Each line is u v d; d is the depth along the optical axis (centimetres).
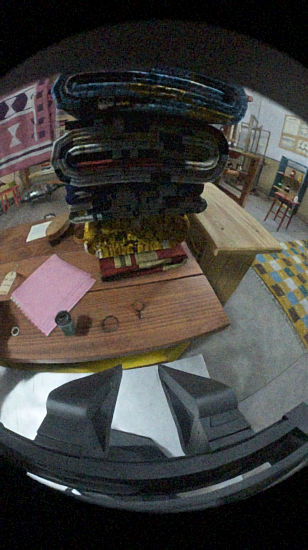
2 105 15.3
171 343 27.1
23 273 34.0
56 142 13.3
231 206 65.7
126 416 22.7
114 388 8.9
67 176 17.1
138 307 31.6
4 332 22.1
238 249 42.8
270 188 305.1
